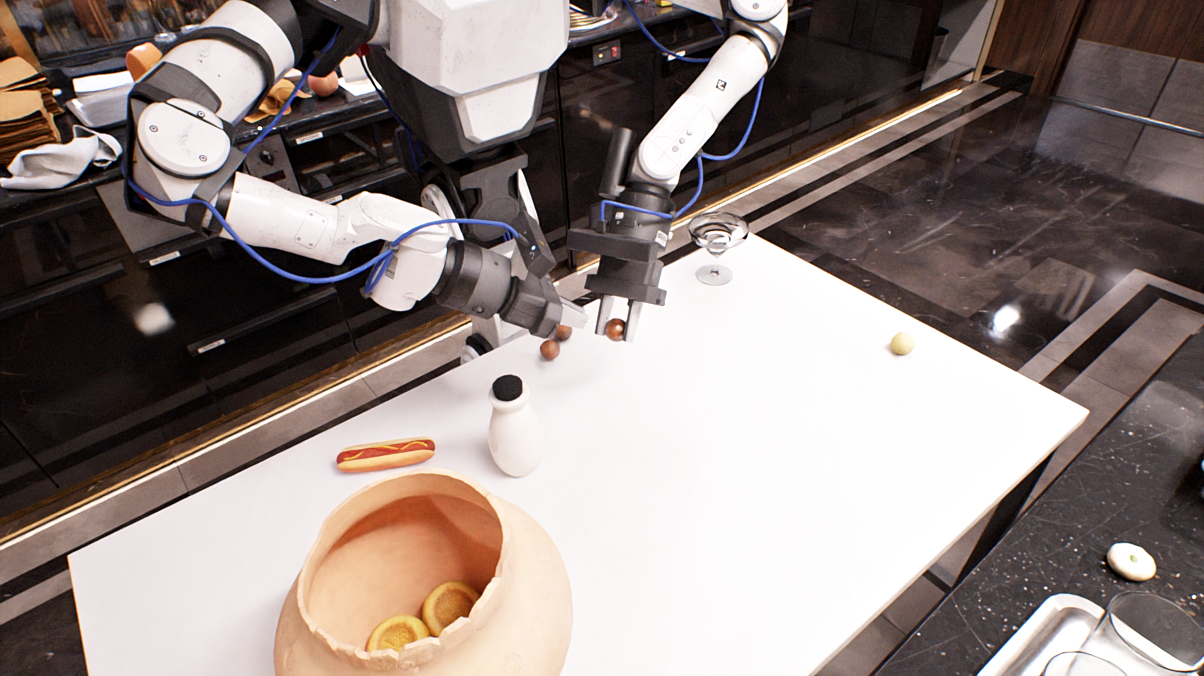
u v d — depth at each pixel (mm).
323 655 597
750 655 810
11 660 1633
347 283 2181
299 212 748
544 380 1190
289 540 963
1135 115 3634
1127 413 869
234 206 709
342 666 586
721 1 955
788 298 1338
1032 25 3780
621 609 862
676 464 1035
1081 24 3649
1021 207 3003
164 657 841
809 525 943
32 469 1863
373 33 880
